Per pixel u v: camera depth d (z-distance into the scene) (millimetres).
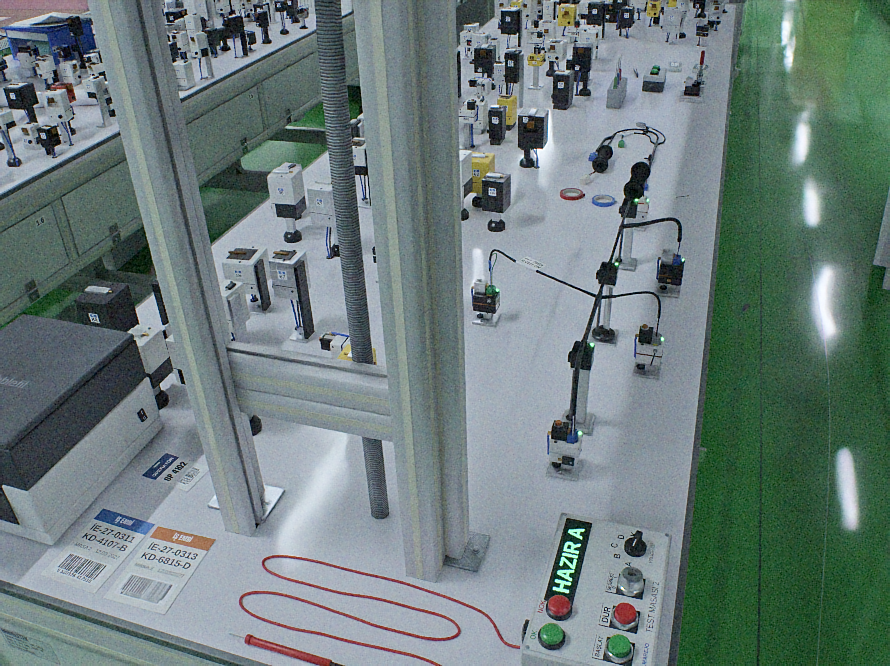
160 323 1508
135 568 1008
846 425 2546
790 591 2015
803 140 4722
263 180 3896
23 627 1042
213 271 913
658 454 1155
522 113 2017
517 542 1026
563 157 2149
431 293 789
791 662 1844
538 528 1044
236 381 952
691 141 2223
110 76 725
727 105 2486
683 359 1350
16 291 2199
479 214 1863
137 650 964
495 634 911
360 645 905
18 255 2187
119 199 2549
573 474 1118
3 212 2114
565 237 1748
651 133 2287
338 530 1054
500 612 936
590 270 1620
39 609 994
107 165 2470
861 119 5018
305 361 931
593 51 2819
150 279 3062
